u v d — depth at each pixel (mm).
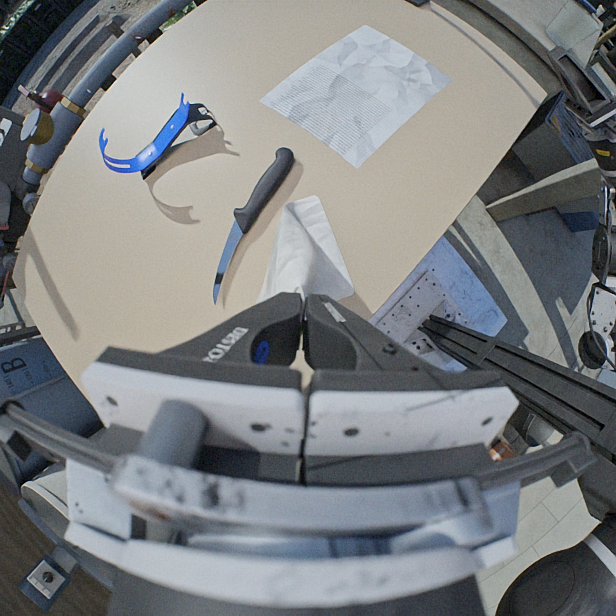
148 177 367
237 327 77
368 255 370
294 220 278
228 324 78
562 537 591
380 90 330
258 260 378
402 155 346
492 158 335
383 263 370
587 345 231
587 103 97
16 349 578
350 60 323
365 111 338
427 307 696
